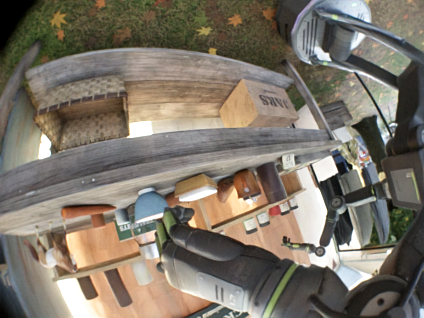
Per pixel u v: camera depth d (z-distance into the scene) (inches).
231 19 21.81
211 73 26.78
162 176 12.00
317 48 24.85
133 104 25.17
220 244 4.50
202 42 25.60
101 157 10.04
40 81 7.00
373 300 2.18
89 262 20.85
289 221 55.12
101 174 8.64
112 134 23.18
